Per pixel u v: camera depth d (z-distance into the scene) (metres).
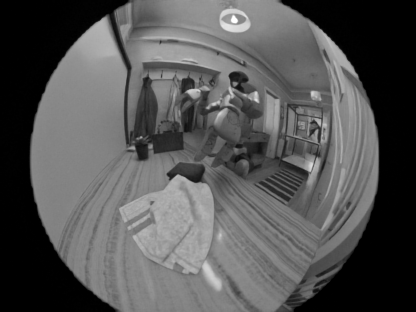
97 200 0.153
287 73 1.584
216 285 0.054
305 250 0.058
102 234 0.082
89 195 0.154
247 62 1.349
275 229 0.129
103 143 0.341
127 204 0.177
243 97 0.268
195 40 0.846
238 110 0.238
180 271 0.072
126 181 0.268
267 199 0.216
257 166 2.257
